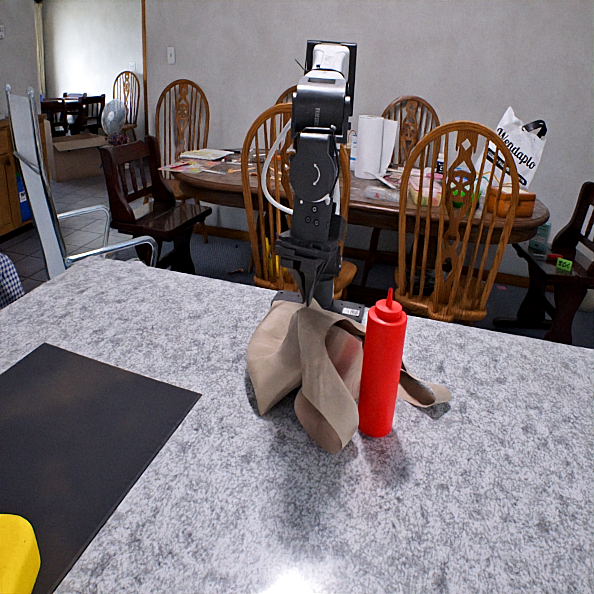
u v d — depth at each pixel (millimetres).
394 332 585
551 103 2910
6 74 3604
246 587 440
